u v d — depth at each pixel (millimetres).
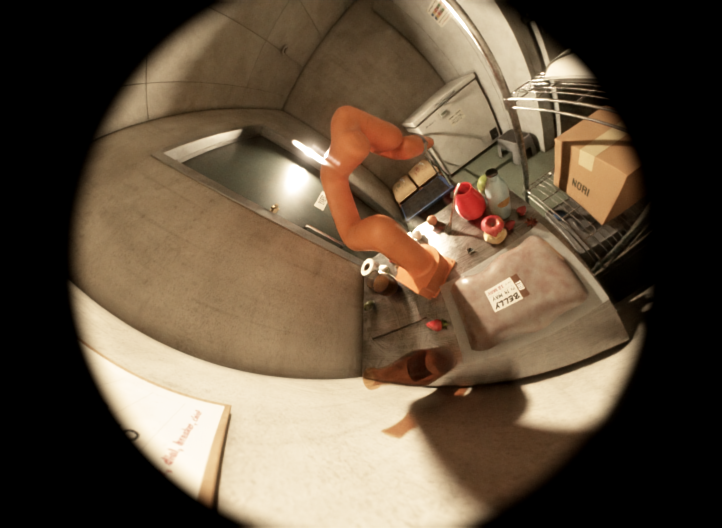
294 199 754
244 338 268
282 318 369
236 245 362
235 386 134
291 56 543
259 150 724
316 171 1093
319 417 119
